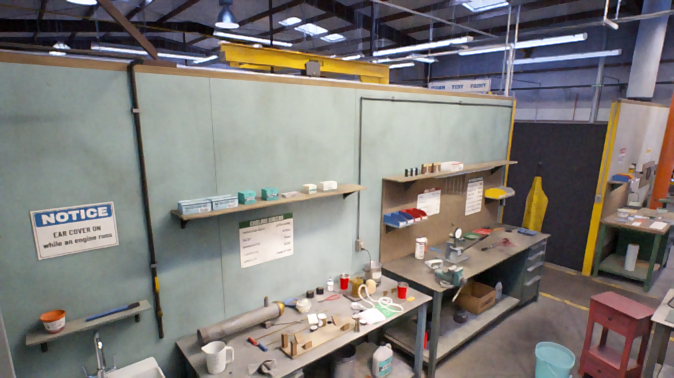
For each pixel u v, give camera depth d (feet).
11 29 33.917
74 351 6.611
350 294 9.842
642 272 17.414
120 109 6.394
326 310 9.109
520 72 35.505
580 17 30.331
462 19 34.174
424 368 11.478
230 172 7.936
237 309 8.679
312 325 8.439
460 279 10.038
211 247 7.965
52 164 5.919
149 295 7.293
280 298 9.459
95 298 6.676
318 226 9.857
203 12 41.577
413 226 12.570
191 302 7.896
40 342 5.918
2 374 2.618
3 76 5.363
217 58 46.696
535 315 14.632
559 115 33.625
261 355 7.404
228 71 7.675
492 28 35.873
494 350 12.407
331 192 9.059
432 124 12.333
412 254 12.720
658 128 22.782
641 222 17.229
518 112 36.328
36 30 35.041
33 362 6.239
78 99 5.985
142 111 6.621
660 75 28.064
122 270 6.886
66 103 5.894
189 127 7.206
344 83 9.544
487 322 13.011
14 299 5.917
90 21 37.578
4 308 5.855
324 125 9.368
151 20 43.144
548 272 18.706
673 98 19.200
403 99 11.047
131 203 6.778
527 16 32.397
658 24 21.414
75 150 6.083
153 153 6.867
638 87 22.413
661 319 9.051
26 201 5.791
